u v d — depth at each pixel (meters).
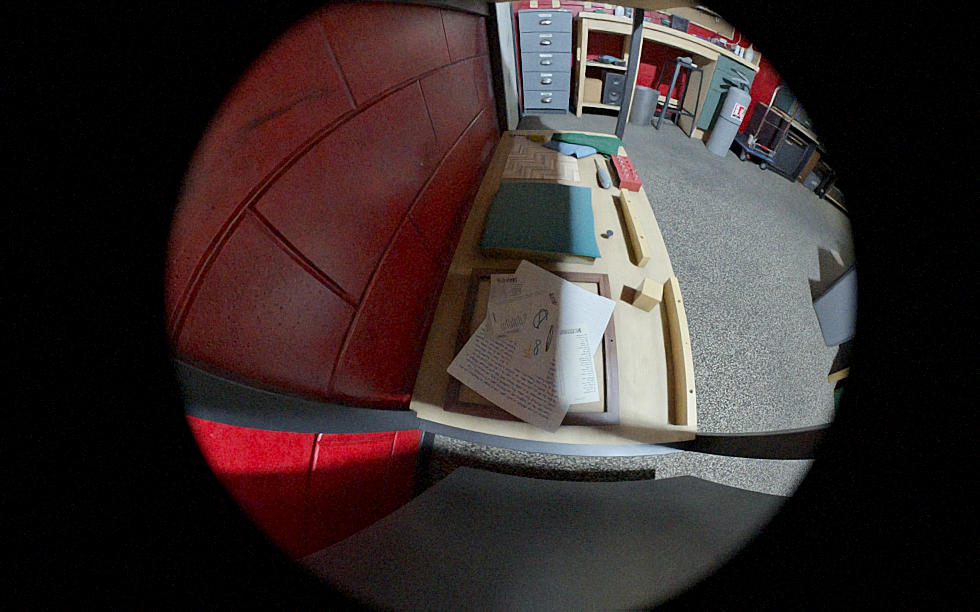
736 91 0.781
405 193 0.366
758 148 1.168
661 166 1.120
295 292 0.182
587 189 0.568
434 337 0.432
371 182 0.277
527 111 1.663
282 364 0.162
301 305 0.190
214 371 0.070
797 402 0.388
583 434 0.321
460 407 0.343
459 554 0.121
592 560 0.118
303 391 0.186
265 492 0.098
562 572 0.104
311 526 0.134
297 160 0.154
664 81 1.329
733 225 0.841
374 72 0.207
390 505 0.314
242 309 0.120
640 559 0.105
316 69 0.125
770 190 1.034
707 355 0.564
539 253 0.479
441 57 0.353
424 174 0.417
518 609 0.061
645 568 0.090
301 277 0.188
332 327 0.238
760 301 0.621
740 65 0.664
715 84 0.917
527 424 0.339
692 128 1.332
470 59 0.496
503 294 0.453
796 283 0.627
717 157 1.242
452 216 0.588
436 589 0.071
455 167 0.560
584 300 0.430
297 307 0.185
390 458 0.343
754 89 0.924
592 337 0.391
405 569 0.084
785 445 0.108
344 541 0.089
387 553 0.096
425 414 0.357
